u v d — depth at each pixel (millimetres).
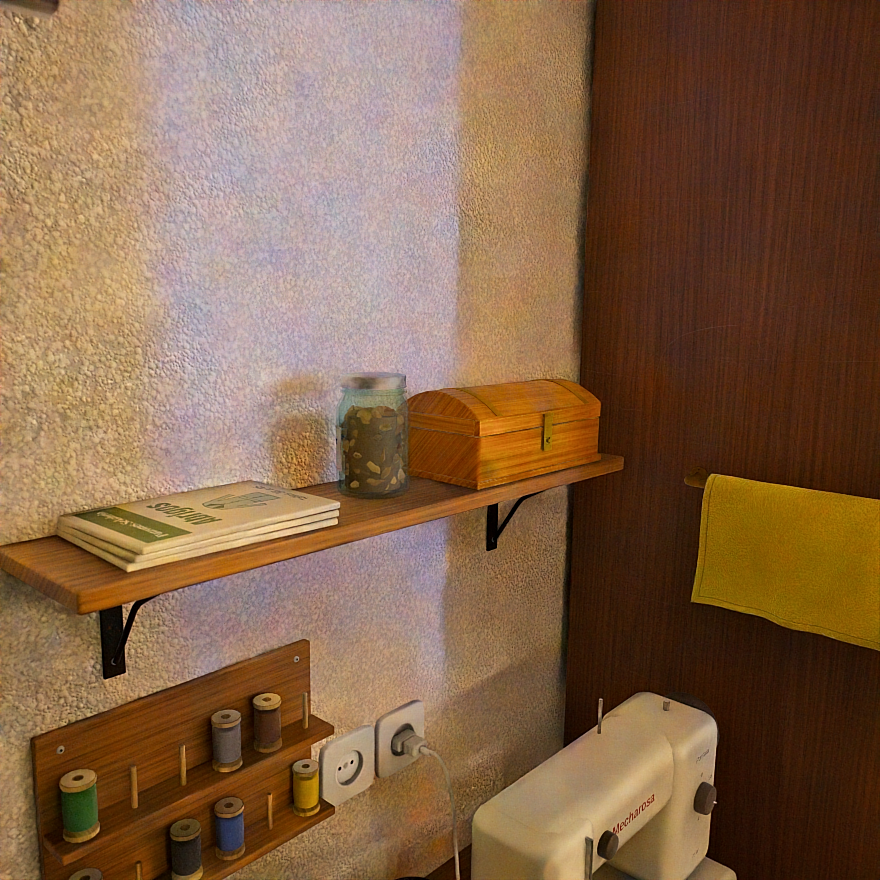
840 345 953
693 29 1026
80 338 670
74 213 653
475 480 860
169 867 785
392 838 1047
